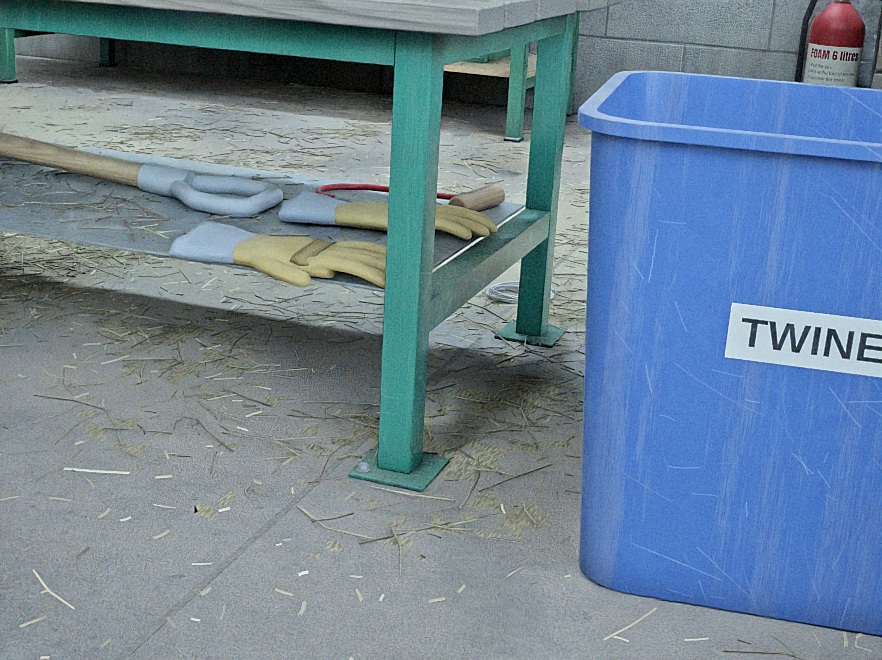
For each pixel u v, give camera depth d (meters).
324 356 1.785
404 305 1.357
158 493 1.350
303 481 1.397
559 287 2.178
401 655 1.084
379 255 1.441
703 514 1.151
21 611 1.116
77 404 1.570
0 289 1.992
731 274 1.066
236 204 1.657
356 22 1.243
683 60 3.911
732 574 1.165
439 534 1.298
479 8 1.203
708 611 1.181
